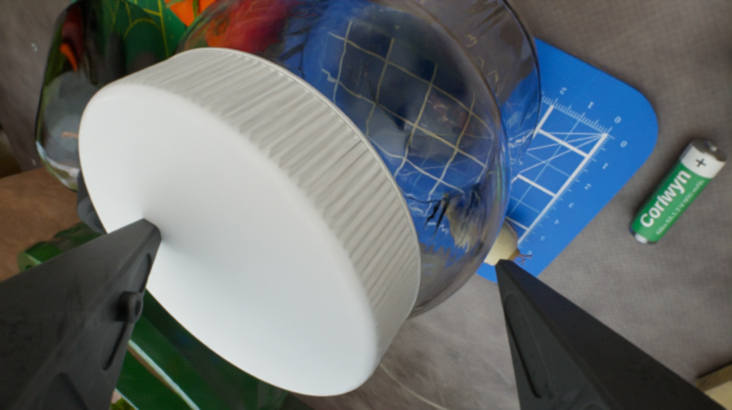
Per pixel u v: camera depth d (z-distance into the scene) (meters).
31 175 0.407
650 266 0.185
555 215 0.192
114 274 0.067
